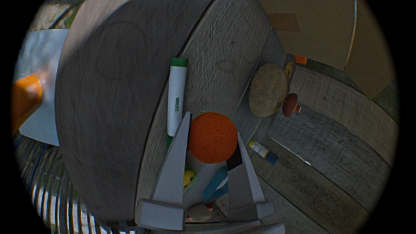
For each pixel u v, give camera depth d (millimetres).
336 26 52
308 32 117
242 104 216
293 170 286
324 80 249
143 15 72
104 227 135
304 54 183
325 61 141
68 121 61
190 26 103
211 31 118
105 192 116
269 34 179
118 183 129
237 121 231
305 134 288
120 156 118
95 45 58
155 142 143
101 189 110
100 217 119
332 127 211
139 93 106
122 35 71
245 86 198
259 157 401
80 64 55
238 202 61
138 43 84
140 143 130
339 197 102
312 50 150
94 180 99
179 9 86
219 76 156
